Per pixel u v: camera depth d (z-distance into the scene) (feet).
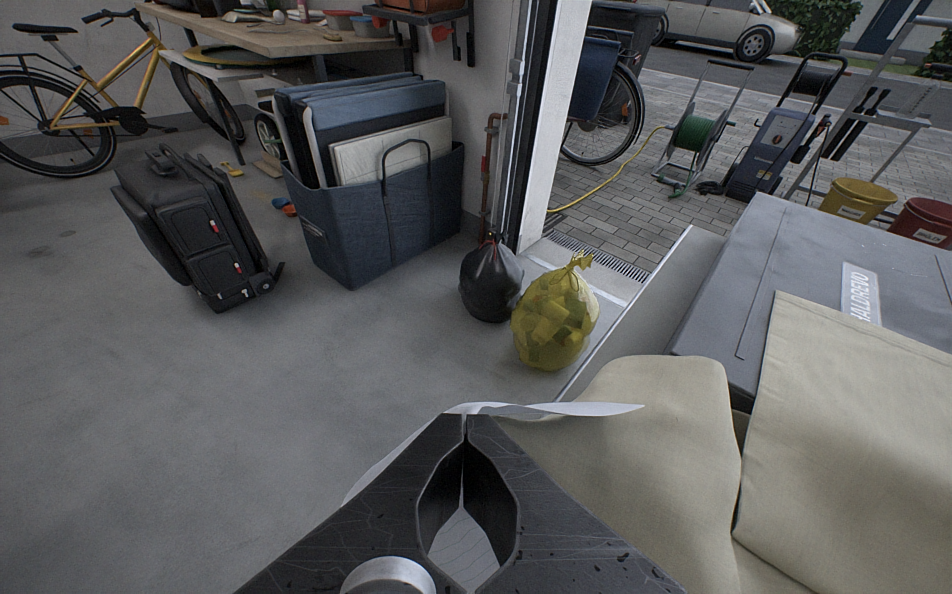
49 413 3.335
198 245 3.687
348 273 4.672
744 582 0.788
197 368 3.816
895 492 0.796
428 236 5.550
